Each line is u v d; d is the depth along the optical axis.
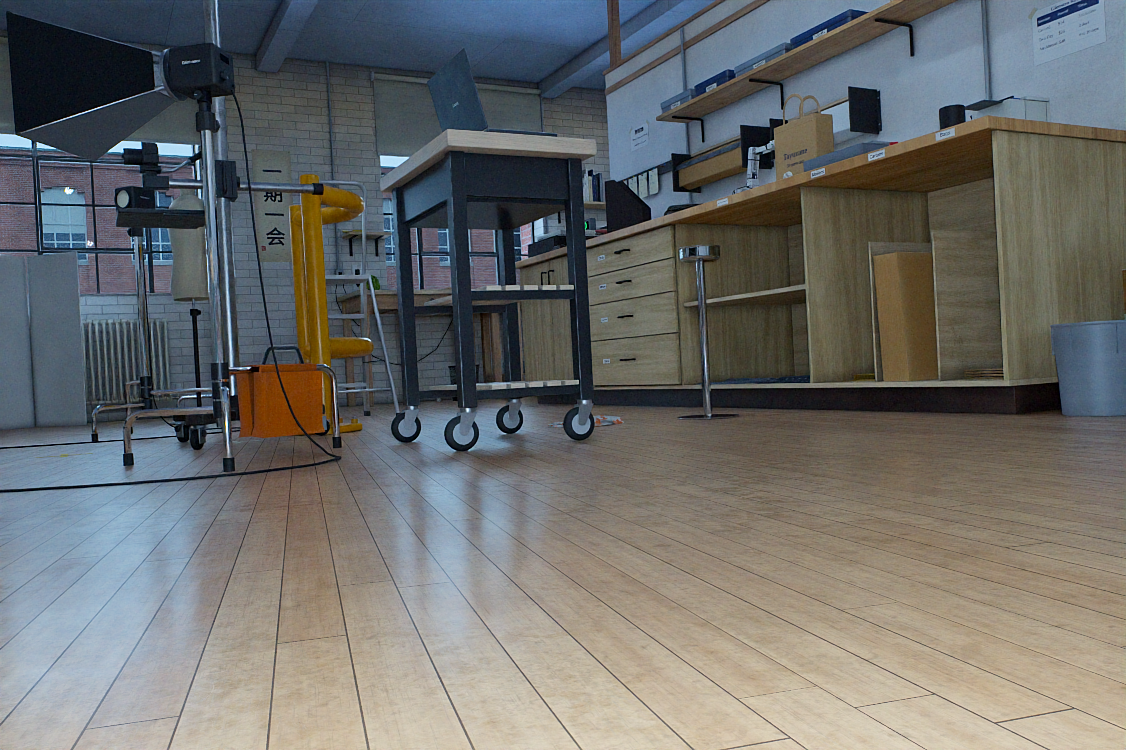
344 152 7.845
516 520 1.352
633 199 5.039
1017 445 2.013
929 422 2.780
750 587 0.883
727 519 1.267
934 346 3.386
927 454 1.930
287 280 7.618
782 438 2.493
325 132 7.776
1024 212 2.943
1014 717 0.541
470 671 0.677
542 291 2.729
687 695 0.605
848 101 4.217
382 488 1.833
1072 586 0.825
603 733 0.549
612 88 6.298
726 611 0.803
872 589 0.851
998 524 1.131
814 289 3.694
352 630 0.804
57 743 0.579
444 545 1.184
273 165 7.582
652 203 5.950
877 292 3.427
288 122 7.642
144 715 0.620
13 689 0.690
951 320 3.206
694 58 5.469
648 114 5.939
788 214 4.382
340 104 7.837
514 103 8.541
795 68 4.576
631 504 1.450
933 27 3.940
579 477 1.844
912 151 3.140
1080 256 3.063
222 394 2.381
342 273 7.773
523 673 0.666
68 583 1.068
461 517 1.408
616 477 1.812
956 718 0.544
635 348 4.832
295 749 0.550
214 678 0.692
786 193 3.818
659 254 4.586
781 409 3.895
